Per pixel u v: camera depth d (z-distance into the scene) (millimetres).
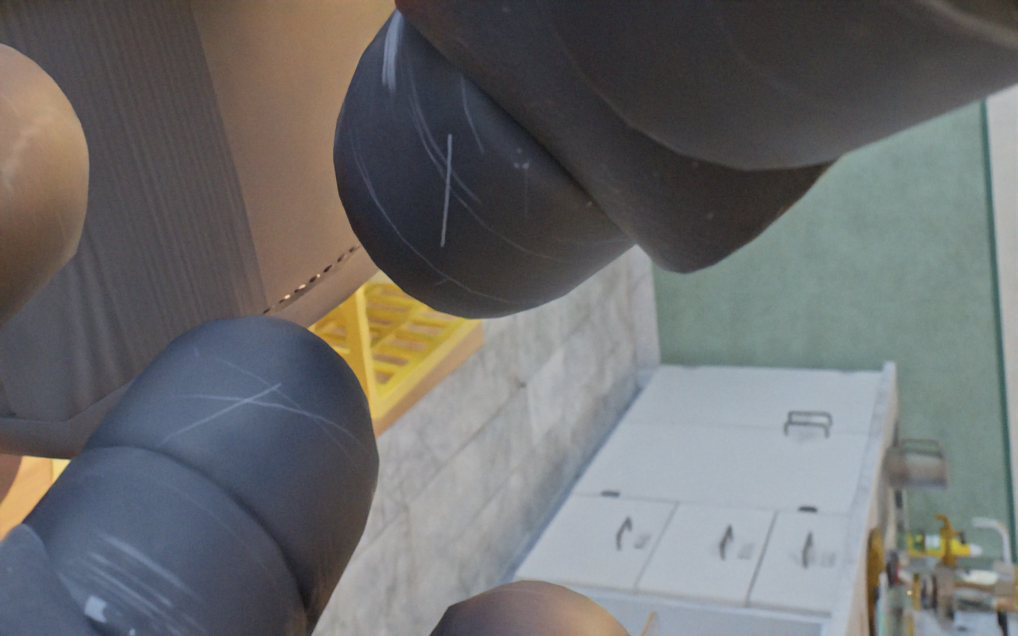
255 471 78
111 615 69
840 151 62
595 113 70
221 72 171
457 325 800
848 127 56
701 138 62
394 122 84
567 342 3586
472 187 80
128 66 163
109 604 69
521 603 90
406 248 88
